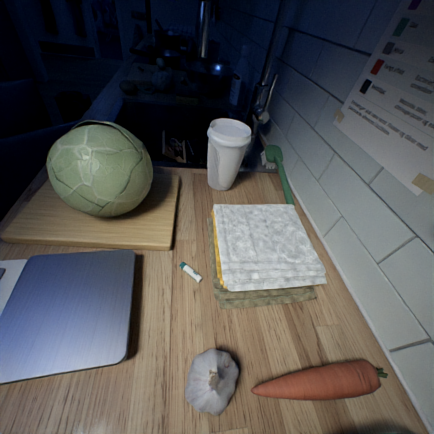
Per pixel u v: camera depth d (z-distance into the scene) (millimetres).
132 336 262
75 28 3844
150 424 211
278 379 235
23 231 321
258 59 770
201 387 205
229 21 1224
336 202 384
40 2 3536
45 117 1356
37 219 340
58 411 209
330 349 283
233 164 422
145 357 249
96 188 284
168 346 260
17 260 291
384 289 294
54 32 3798
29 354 216
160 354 253
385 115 294
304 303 323
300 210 476
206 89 889
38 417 204
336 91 388
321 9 432
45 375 207
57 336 230
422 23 251
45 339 227
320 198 427
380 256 300
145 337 263
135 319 275
